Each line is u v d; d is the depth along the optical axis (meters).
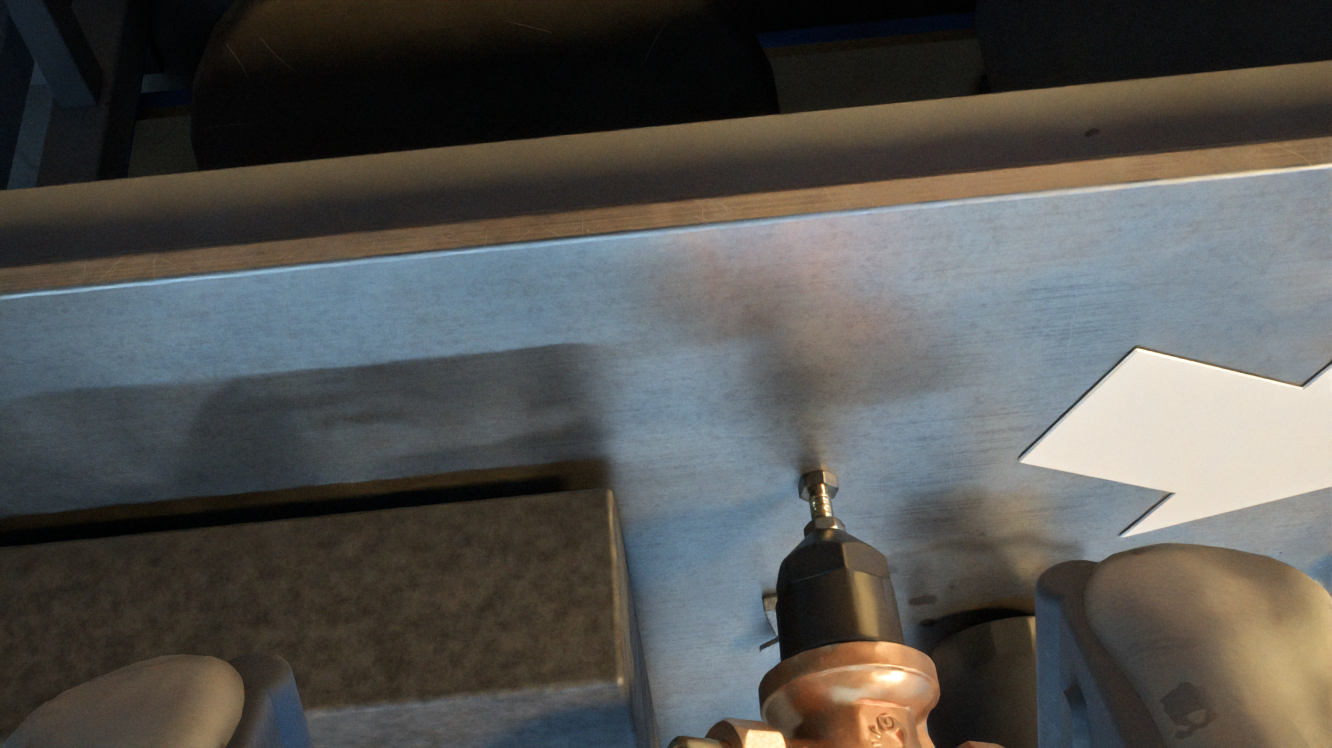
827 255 0.469
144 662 0.080
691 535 0.594
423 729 0.511
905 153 0.513
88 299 0.457
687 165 0.515
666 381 0.513
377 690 0.499
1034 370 0.525
